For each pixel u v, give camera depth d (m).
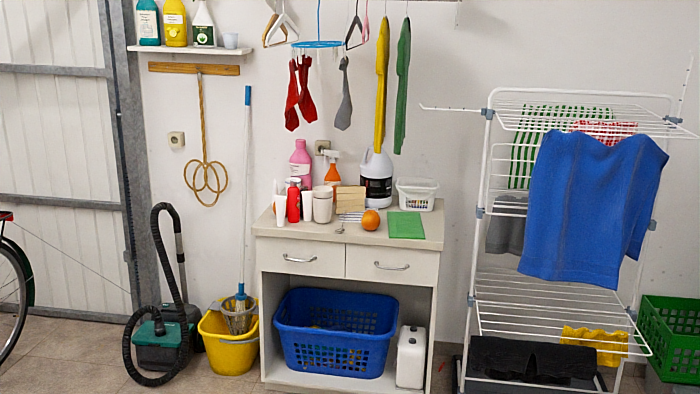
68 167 3.021
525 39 2.495
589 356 2.129
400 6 2.532
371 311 2.919
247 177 2.906
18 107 2.964
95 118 2.915
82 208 3.095
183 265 3.026
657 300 2.720
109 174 2.999
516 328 2.936
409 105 2.663
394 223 2.439
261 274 2.500
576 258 2.023
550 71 2.520
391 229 2.374
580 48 2.472
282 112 2.769
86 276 3.231
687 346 2.409
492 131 2.641
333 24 2.602
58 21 2.784
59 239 3.169
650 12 2.387
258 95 2.761
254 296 3.121
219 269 3.102
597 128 2.073
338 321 2.956
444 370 2.922
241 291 2.948
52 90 2.904
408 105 2.664
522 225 2.526
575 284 2.812
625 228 1.998
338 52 2.638
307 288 2.949
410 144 2.721
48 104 2.932
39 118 2.965
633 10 2.395
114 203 3.011
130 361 2.728
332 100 2.712
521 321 2.920
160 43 2.669
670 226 2.652
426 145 2.710
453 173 2.732
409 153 2.735
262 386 2.772
